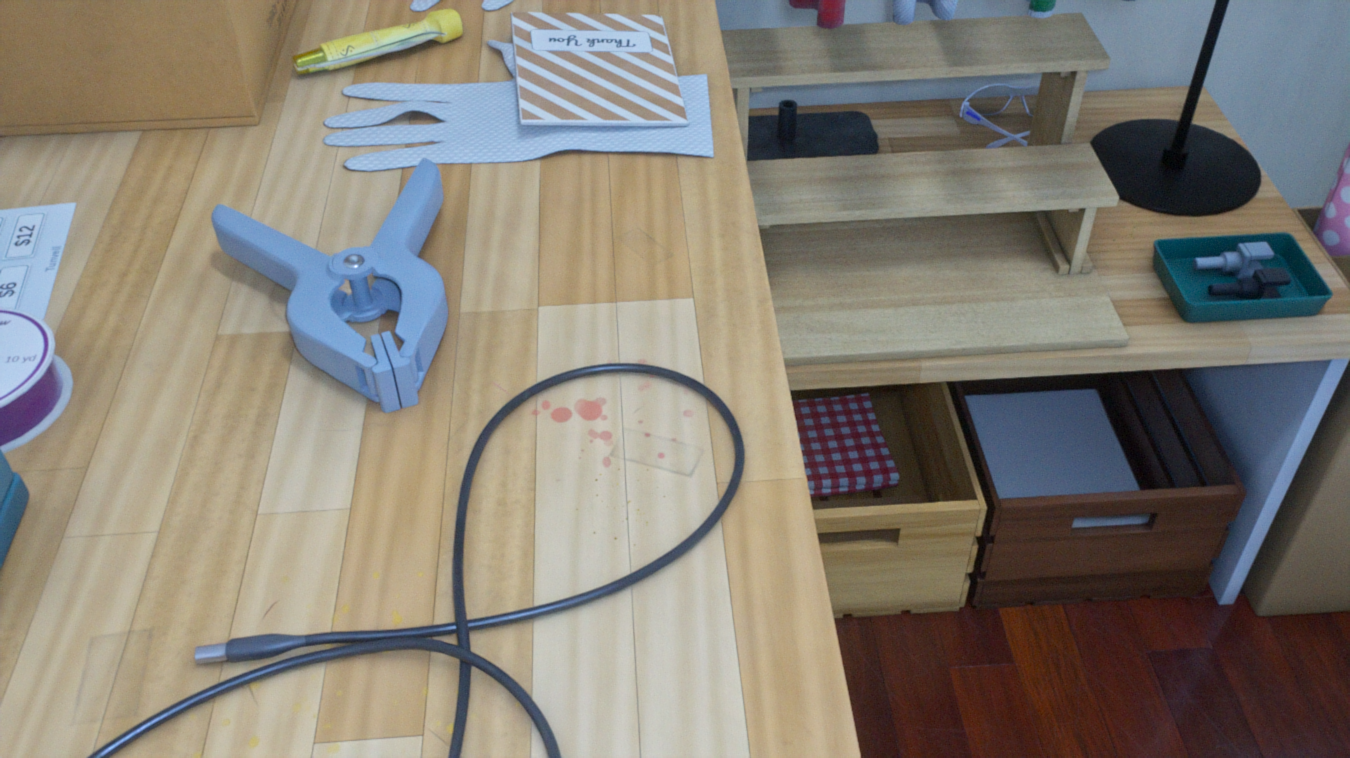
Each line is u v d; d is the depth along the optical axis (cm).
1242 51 166.6
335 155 80.7
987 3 159.3
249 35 82.3
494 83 86.6
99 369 66.5
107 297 70.7
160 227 75.4
